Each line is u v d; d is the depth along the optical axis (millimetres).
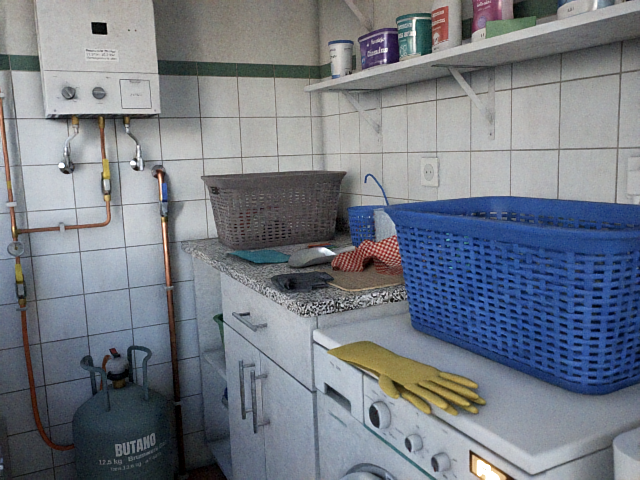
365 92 2075
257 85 2256
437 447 866
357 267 1556
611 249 794
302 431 1355
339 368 1129
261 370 1572
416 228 1123
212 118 2192
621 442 700
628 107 1190
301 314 1245
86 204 2030
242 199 1914
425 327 1167
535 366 930
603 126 1245
